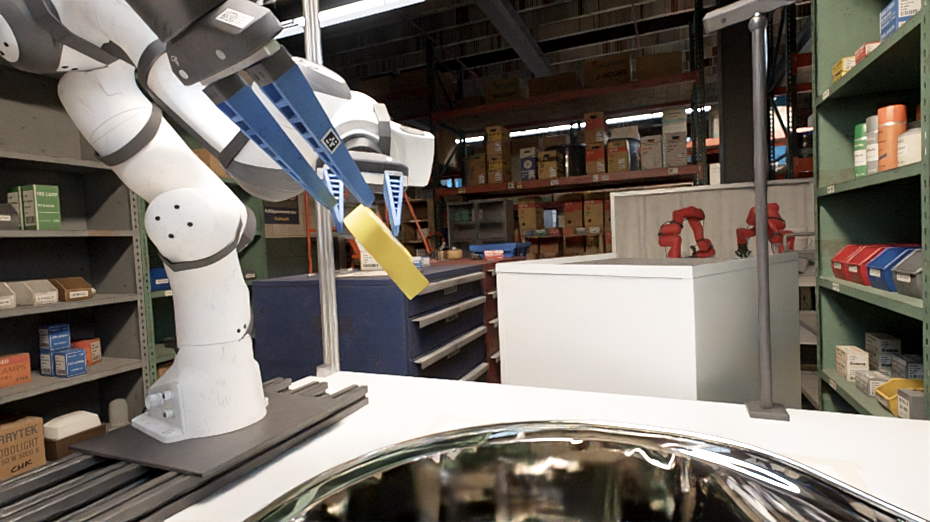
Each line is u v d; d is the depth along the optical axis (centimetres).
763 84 82.4
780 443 73.7
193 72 30.3
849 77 158.9
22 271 258.9
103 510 56.1
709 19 87.1
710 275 99.9
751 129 487.0
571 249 626.1
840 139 193.2
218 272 75.1
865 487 60.6
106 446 73.0
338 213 40.4
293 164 36.5
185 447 71.1
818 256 197.9
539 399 98.2
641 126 1570.5
